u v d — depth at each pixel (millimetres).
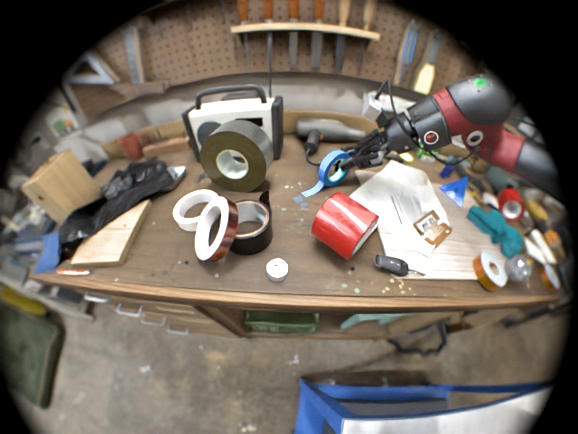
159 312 573
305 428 709
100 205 420
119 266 317
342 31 236
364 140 323
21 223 400
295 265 309
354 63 329
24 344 829
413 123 208
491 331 1040
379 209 366
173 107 481
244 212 337
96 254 315
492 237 337
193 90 438
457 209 383
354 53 304
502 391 408
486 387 494
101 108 386
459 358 982
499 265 269
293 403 942
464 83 130
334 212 255
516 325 932
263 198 350
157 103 456
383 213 361
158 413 884
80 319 1153
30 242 402
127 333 1122
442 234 327
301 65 355
